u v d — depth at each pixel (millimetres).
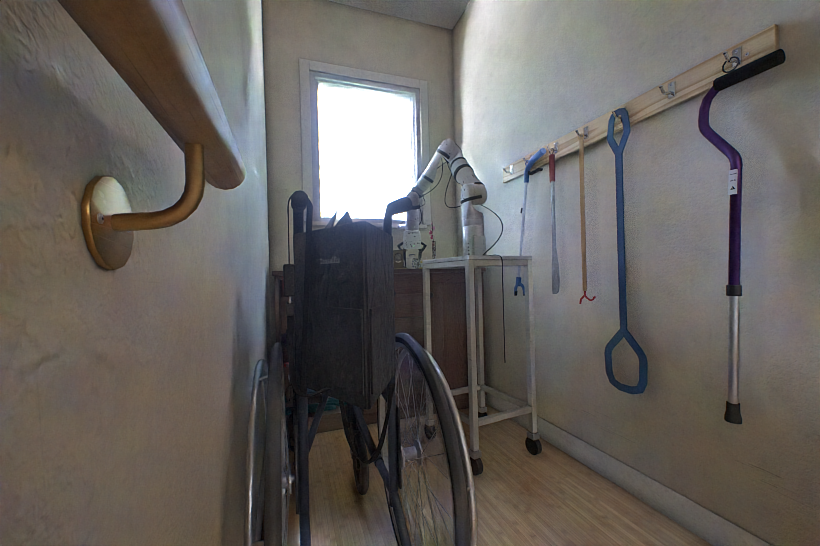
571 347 1450
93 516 193
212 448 480
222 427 551
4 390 135
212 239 506
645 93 1118
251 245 1050
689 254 1022
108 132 218
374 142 2235
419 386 1870
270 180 2014
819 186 779
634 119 1153
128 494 234
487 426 1754
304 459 770
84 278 188
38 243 155
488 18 1984
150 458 270
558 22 1486
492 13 1946
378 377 661
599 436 1332
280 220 2029
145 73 149
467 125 2232
